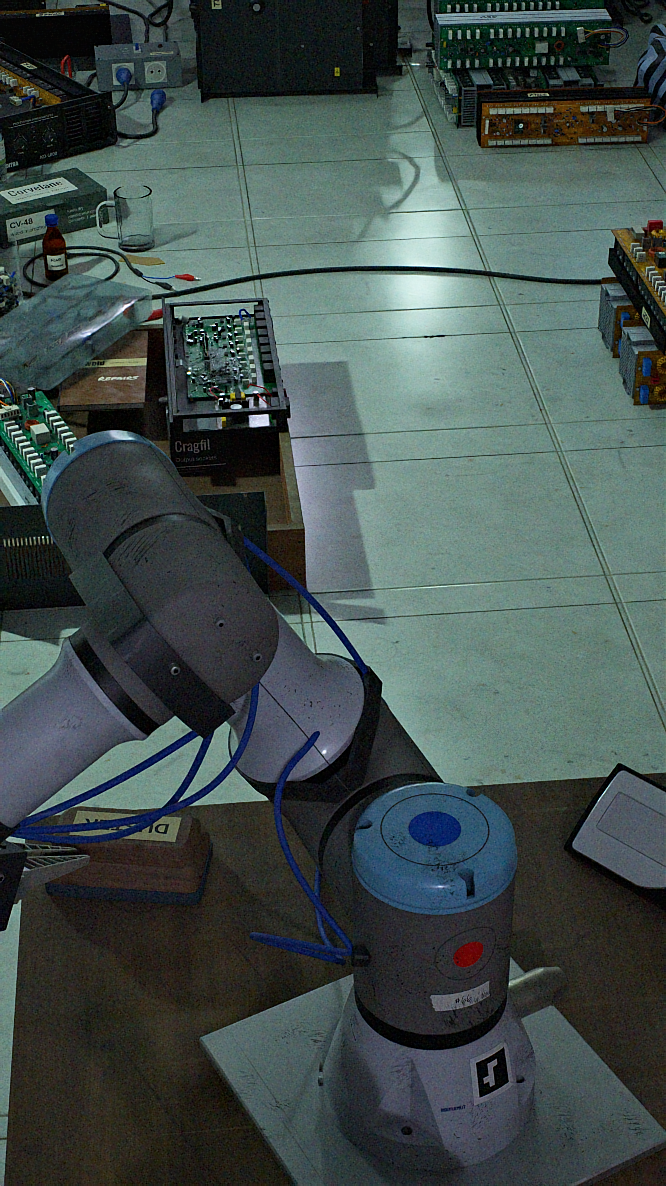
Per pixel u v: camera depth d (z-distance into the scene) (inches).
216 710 35.71
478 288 159.84
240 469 132.02
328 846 42.02
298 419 141.04
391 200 176.08
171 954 48.93
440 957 39.88
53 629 118.62
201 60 196.64
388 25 208.09
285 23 194.54
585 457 135.87
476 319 154.87
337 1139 43.42
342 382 145.89
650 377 140.98
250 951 48.99
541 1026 46.24
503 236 168.87
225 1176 43.05
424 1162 42.49
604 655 115.69
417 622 118.84
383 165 183.42
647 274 143.30
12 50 197.55
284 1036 46.05
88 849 50.14
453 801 40.92
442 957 39.88
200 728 35.86
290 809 43.32
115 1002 47.55
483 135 186.15
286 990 47.83
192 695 34.94
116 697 34.84
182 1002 47.53
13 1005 92.06
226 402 130.64
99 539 36.61
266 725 41.54
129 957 48.86
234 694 35.75
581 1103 44.23
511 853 39.76
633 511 129.63
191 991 47.84
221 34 194.89
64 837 40.29
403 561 124.71
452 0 197.15
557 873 51.33
